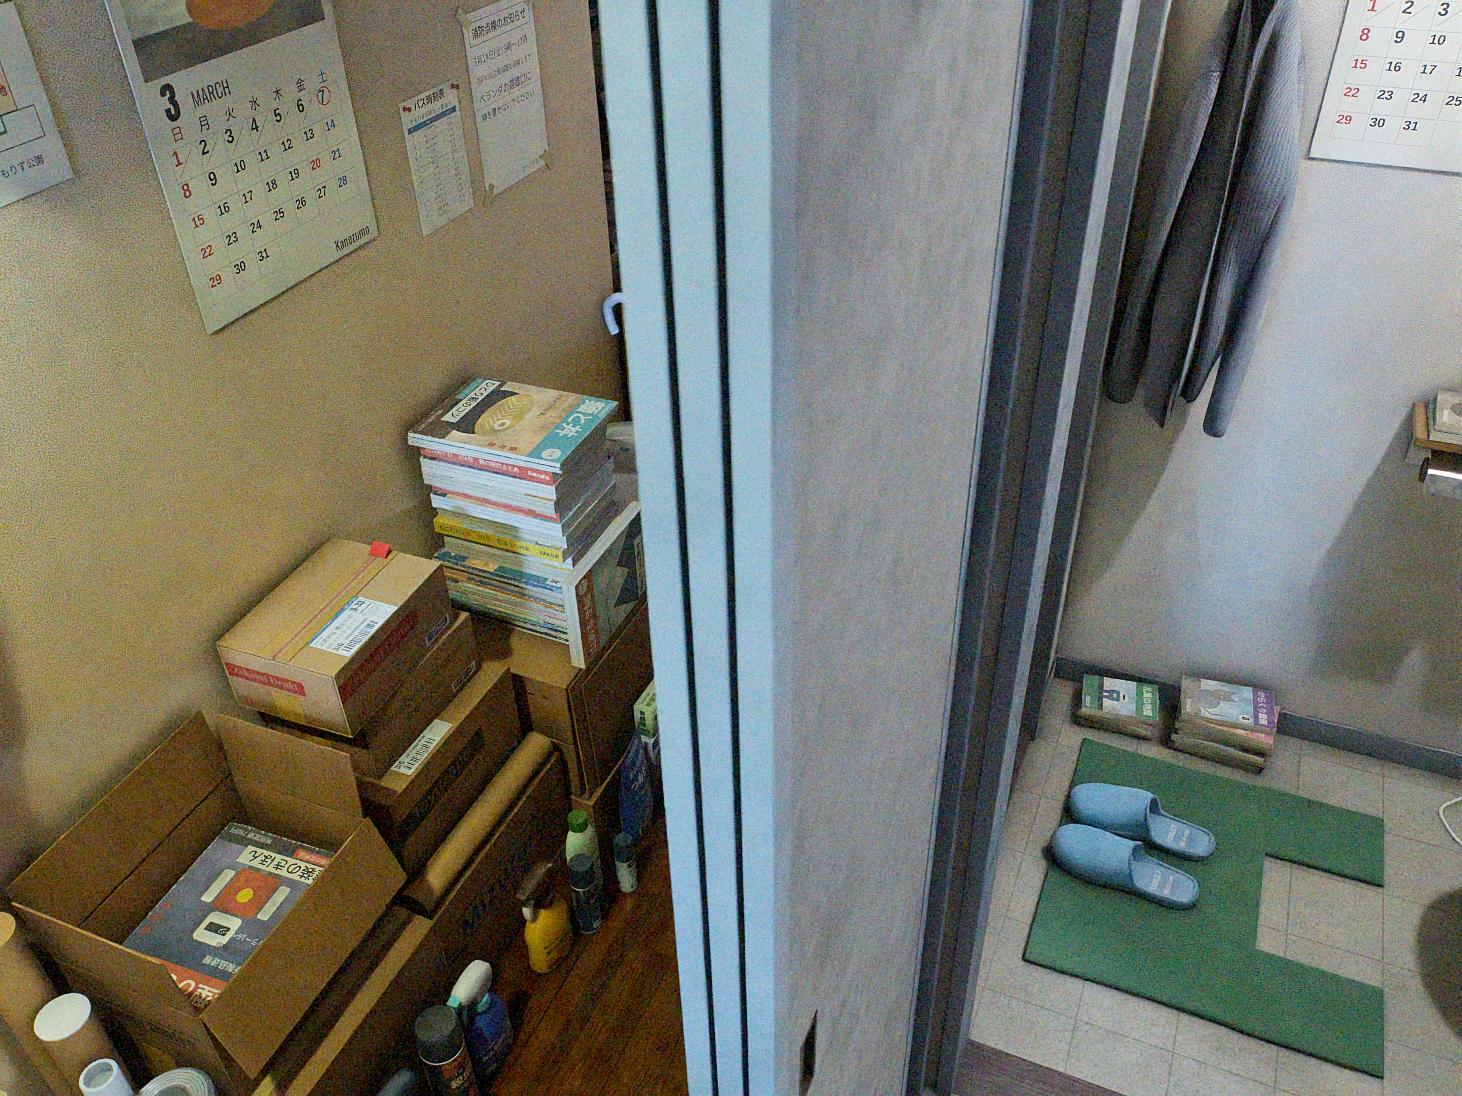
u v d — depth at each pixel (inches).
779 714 27.43
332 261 69.08
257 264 63.83
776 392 22.32
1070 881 85.33
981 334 40.70
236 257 62.39
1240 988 78.23
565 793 85.40
